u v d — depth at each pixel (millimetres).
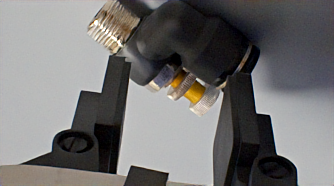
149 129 309
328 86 243
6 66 324
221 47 229
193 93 256
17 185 141
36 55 307
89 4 268
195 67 233
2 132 372
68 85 313
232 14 240
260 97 263
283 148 278
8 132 369
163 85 250
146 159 328
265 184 175
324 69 239
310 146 270
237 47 231
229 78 216
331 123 256
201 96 257
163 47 236
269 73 252
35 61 311
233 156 190
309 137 267
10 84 334
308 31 230
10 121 359
